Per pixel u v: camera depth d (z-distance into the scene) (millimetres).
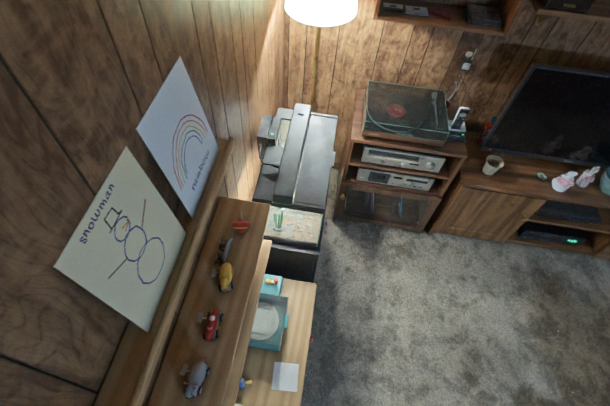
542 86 1734
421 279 2338
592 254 2410
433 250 2464
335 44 2019
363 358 2048
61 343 520
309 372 1993
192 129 823
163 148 714
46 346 490
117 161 587
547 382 2021
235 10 1082
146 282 682
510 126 1946
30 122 406
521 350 2114
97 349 617
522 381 2017
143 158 671
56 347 511
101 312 612
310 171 1476
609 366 2086
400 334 2134
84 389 597
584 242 2449
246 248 1119
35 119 412
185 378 906
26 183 414
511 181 2069
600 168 2160
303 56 2110
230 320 992
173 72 734
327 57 2091
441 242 2503
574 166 2160
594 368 2076
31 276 443
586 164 2072
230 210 1196
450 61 1993
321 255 2404
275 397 1427
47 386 505
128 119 601
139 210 650
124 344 684
